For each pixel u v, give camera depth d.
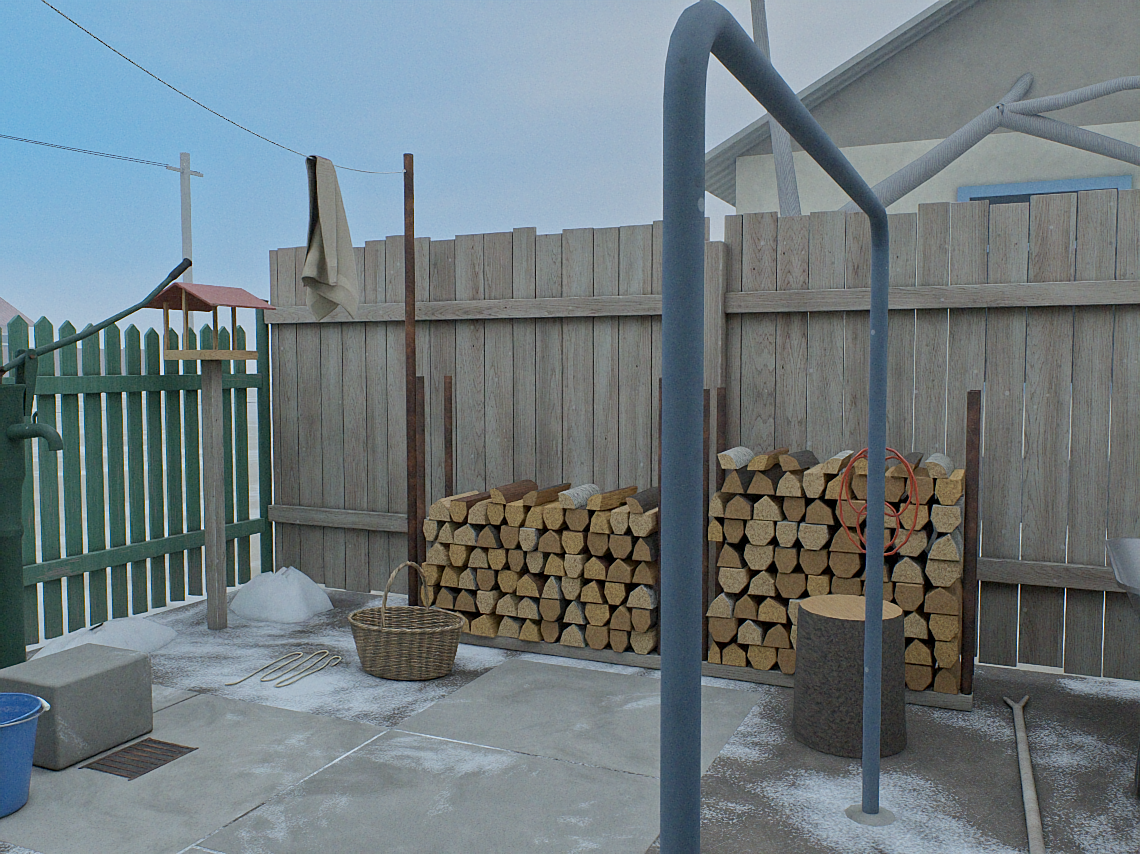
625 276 4.041
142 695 2.987
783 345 3.788
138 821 2.436
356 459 4.654
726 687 3.442
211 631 4.169
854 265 3.662
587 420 4.147
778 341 3.795
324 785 2.642
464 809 2.499
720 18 0.983
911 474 2.425
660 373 4.001
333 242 3.155
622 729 3.045
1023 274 3.428
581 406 4.155
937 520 3.180
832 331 3.708
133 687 2.956
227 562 4.682
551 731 3.029
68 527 3.882
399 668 3.495
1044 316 3.408
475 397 4.367
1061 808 2.504
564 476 4.207
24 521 3.707
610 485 4.120
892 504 3.326
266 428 4.838
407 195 4.259
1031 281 3.419
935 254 3.543
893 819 2.440
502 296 4.282
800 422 3.777
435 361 4.442
